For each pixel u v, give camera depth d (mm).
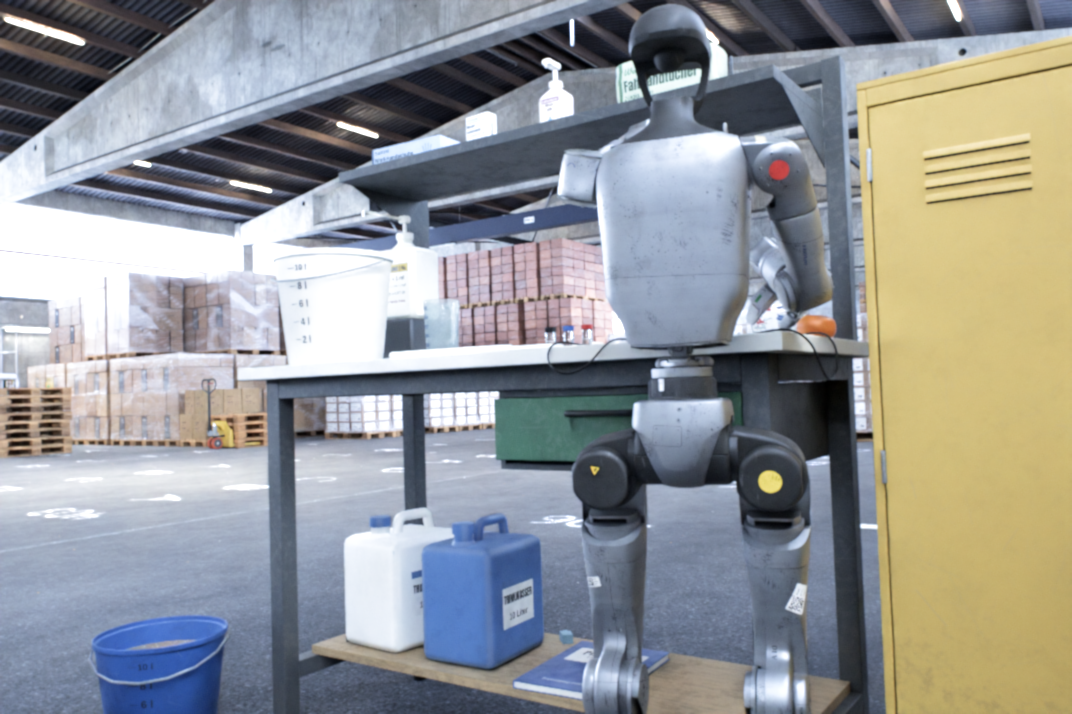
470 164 2053
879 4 16381
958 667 1246
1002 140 1222
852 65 19013
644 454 1169
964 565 1244
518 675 1789
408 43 14804
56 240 26152
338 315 1945
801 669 1170
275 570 1990
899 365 1298
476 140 1927
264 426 15089
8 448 14178
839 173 1766
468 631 1836
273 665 1990
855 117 18815
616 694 1172
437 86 23685
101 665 1847
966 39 17574
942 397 1263
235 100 17548
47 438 14704
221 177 26650
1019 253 1209
